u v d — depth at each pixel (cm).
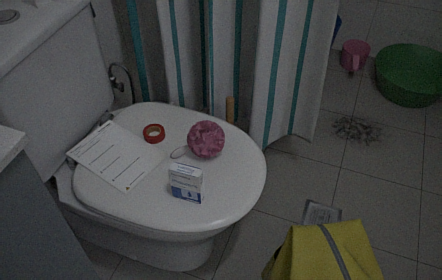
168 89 123.8
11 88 77.8
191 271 125.8
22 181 61.2
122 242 117.5
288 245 104.9
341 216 139.4
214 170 95.6
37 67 82.9
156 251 112.9
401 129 167.7
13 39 77.4
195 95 137.6
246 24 113.3
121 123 106.0
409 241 133.2
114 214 88.7
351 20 191.4
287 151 159.2
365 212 140.6
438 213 140.5
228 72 120.4
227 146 100.9
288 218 138.8
